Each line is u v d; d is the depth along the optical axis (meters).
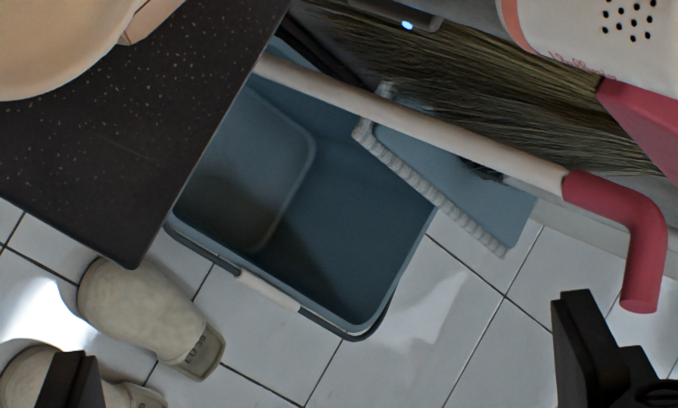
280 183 1.982
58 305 1.797
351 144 1.933
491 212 1.710
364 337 1.870
